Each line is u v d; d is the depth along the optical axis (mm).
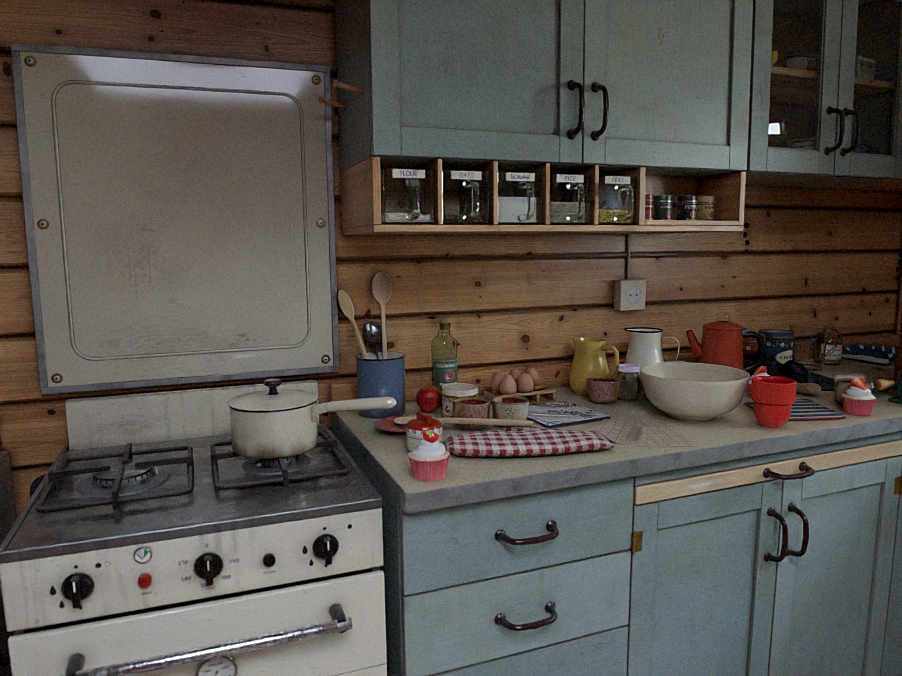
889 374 1874
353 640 1056
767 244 1999
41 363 1328
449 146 1286
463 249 1646
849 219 2111
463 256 1667
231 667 989
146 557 936
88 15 1296
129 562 930
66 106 1289
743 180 1561
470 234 1648
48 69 1270
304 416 1181
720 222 1551
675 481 1242
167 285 1398
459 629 1116
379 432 1358
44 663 894
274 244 1466
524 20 1317
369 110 1242
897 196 2180
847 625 1496
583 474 1133
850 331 2177
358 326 1576
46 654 894
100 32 1308
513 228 1361
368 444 1276
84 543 904
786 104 1944
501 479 1076
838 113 1599
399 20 1229
